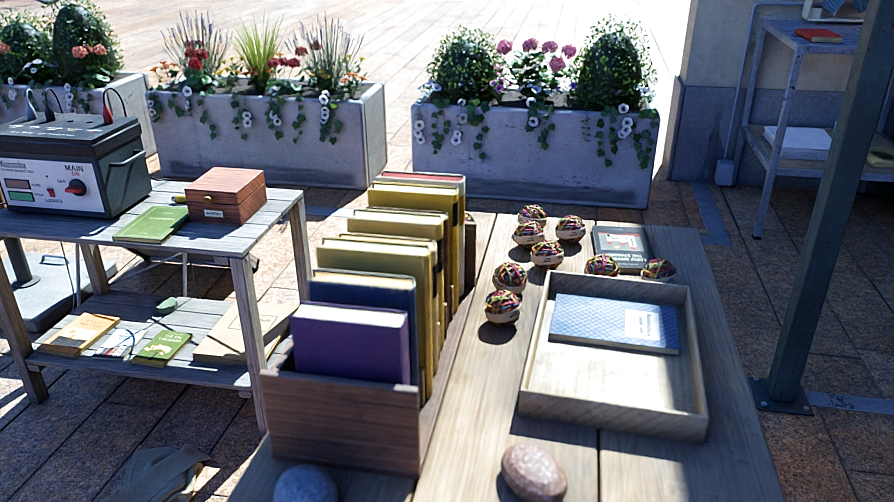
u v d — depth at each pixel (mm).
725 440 882
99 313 2252
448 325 1088
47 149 1788
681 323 1113
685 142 3629
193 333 2145
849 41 2774
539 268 1275
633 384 974
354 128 3466
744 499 795
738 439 883
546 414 911
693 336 1014
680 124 3591
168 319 2218
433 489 811
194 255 2806
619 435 891
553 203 3462
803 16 3171
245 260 1728
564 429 901
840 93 3378
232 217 1829
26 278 2626
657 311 1123
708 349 1059
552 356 1034
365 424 797
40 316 2440
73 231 1814
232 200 1805
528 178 3416
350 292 811
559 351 1046
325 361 793
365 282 814
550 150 3328
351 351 779
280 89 3484
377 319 771
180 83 3795
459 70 3279
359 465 830
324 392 786
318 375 789
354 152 3527
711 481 820
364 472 835
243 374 1959
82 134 1796
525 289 1223
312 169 3618
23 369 2042
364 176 3583
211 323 2196
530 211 1399
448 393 967
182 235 1790
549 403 901
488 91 3415
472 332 1103
